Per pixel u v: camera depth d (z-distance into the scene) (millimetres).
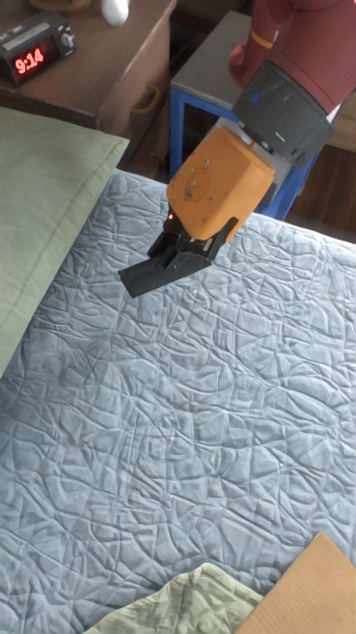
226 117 858
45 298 563
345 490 459
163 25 878
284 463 472
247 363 522
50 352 530
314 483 462
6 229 458
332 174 1449
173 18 1199
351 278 579
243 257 592
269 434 484
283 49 313
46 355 529
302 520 445
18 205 468
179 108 907
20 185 476
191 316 551
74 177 520
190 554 433
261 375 515
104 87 739
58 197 500
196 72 866
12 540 438
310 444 478
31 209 476
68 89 737
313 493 458
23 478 465
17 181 476
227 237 400
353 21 280
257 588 420
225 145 371
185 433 486
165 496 457
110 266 583
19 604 413
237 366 519
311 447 477
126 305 558
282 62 314
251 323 545
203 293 565
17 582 420
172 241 458
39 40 710
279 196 1132
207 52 895
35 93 732
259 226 616
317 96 317
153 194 641
